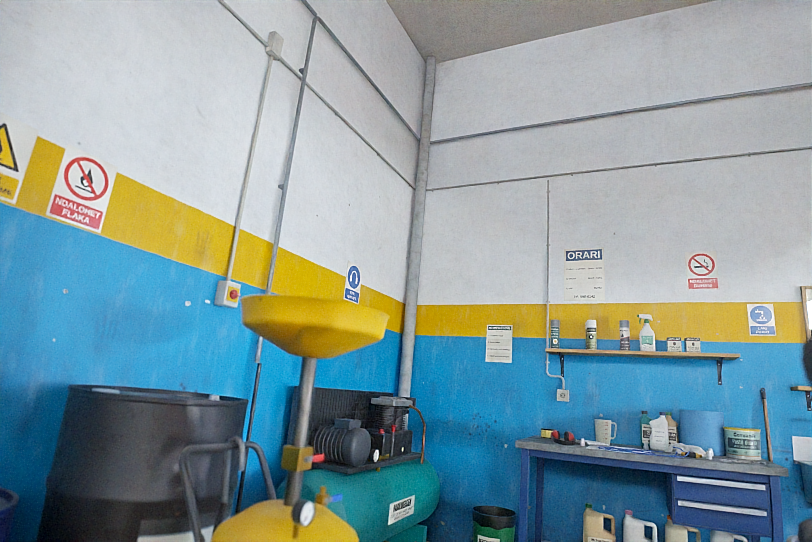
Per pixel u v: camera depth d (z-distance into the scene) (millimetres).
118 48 1826
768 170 3166
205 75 2224
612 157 3685
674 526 2675
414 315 3965
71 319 1639
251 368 2433
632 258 3418
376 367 3612
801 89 3200
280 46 2654
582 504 3128
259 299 1171
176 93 2074
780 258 3000
